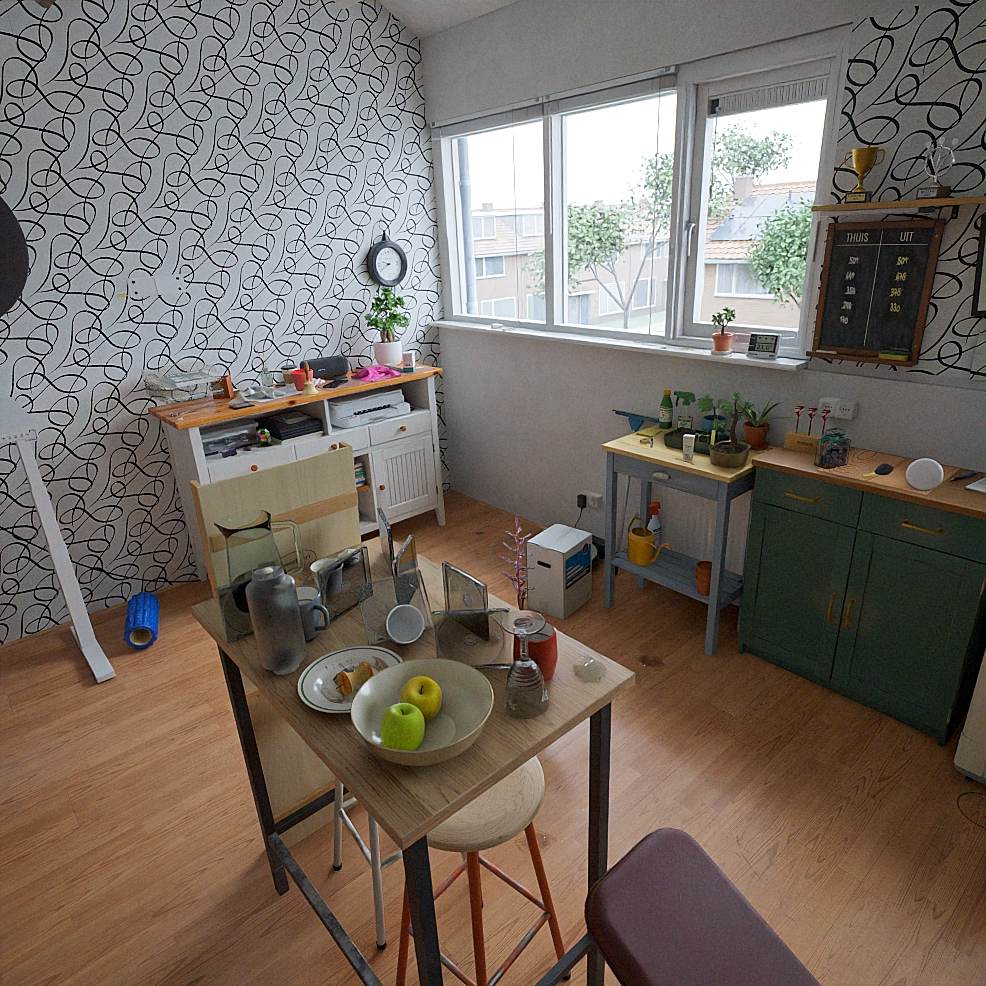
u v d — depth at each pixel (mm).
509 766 1042
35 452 2982
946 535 2033
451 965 1421
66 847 2035
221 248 3275
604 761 1294
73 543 3177
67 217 2841
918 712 2251
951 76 2012
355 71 3485
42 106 2695
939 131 2071
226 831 2061
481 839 1233
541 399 3717
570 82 3026
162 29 2892
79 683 2795
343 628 1411
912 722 2328
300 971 1659
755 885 1813
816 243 2439
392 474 3758
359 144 3599
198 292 3257
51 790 2251
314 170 3476
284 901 1835
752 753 2256
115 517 3270
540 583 3076
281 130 3319
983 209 2043
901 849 1894
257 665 1304
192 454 3015
